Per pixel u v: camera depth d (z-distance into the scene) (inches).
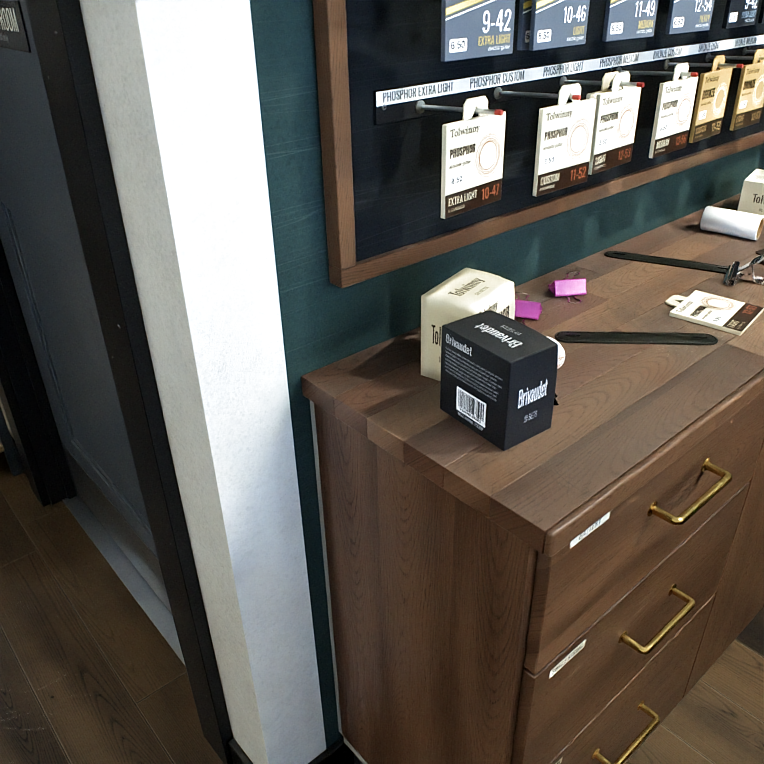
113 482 69.55
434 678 38.54
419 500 33.45
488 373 30.28
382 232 36.16
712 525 41.93
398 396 35.28
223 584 41.67
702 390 35.19
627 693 43.66
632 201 52.39
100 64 29.37
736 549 48.03
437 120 35.74
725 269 48.14
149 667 63.74
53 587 72.16
